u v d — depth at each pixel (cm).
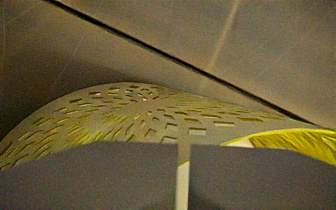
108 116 16.9
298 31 24.0
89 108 18.4
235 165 8.6
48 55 21.1
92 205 6.7
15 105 20.9
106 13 21.6
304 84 24.3
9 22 20.6
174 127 21.6
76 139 16.3
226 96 23.3
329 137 15.9
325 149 17.4
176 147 9.5
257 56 23.5
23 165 8.2
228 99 23.3
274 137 20.1
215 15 22.9
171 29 22.4
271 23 23.6
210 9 22.8
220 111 15.1
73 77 21.4
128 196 7.1
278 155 9.3
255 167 8.6
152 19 22.1
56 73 21.2
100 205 6.7
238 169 8.4
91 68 21.6
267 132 12.5
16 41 20.7
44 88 21.1
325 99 24.6
